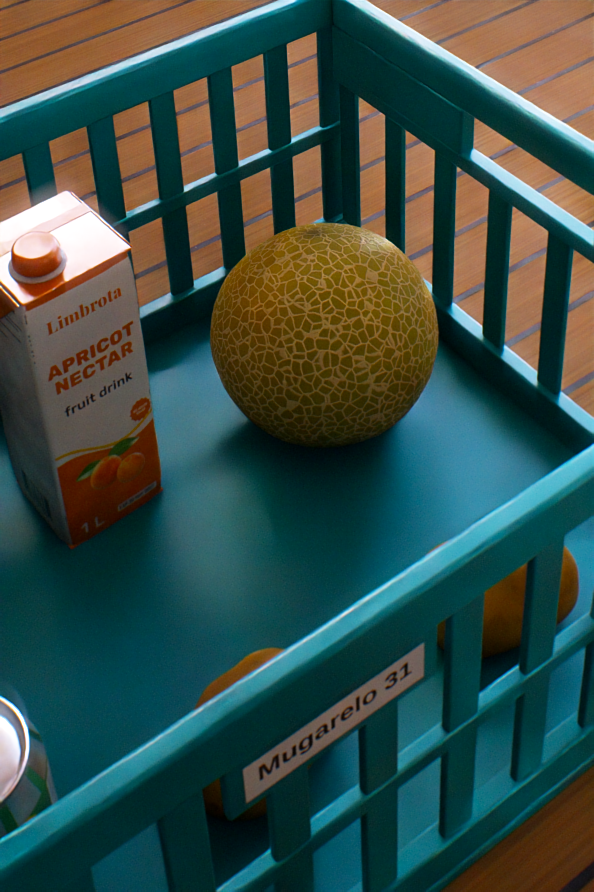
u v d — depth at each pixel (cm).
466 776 59.3
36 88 124.4
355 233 82.6
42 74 126.4
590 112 116.2
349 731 51.0
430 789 65.8
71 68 127.0
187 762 45.1
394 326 78.5
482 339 88.0
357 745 67.9
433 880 61.5
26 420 75.5
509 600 69.8
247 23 85.7
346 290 78.4
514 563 52.8
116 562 78.0
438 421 85.8
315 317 77.5
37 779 53.3
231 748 46.3
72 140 116.9
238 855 63.6
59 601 76.0
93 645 73.5
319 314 77.5
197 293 93.6
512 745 61.9
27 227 73.8
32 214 74.8
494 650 69.9
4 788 52.2
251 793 48.6
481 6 132.7
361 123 116.7
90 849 43.9
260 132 116.3
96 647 73.4
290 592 75.7
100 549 78.8
